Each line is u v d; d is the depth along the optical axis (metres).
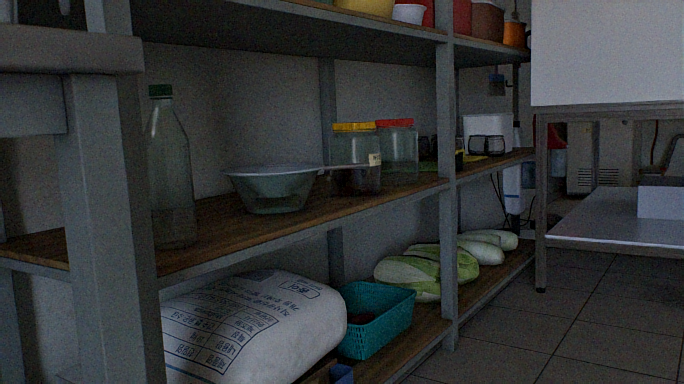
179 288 1.332
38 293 1.056
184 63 1.316
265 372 0.971
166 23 0.992
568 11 1.874
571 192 4.038
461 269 1.879
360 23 1.126
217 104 1.408
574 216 2.334
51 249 0.886
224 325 1.020
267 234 0.922
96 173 0.521
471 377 1.463
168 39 1.192
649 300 1.961
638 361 1.515
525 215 3.517
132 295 0.559
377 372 1.303
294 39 1.281
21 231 1.025
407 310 1.527
